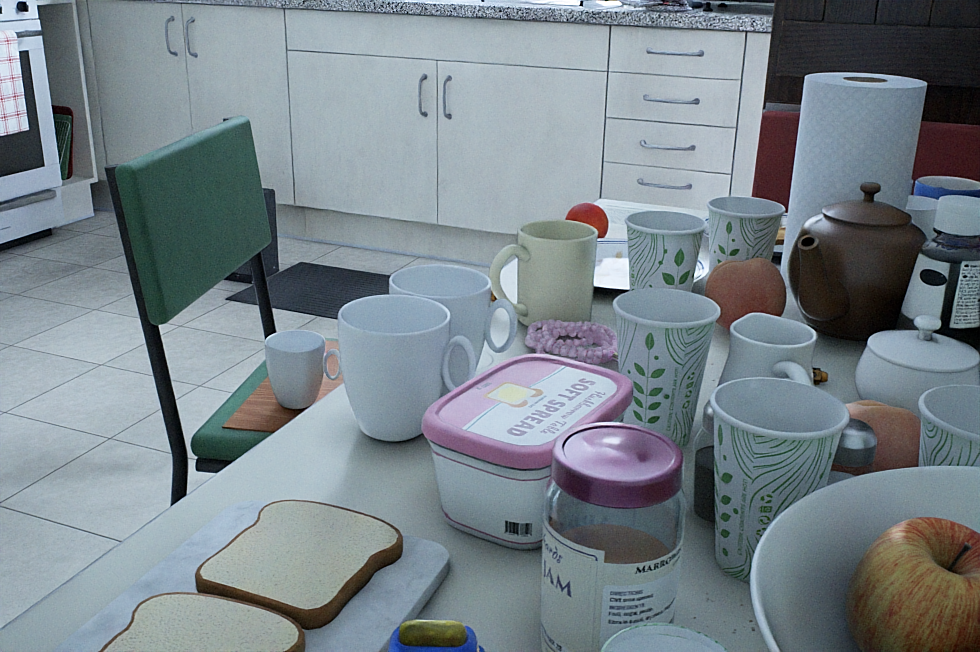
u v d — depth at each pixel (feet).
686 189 10.624
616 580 1.649
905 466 2.150
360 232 12.635
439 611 1.935
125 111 13.192
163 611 1.801
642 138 10.630
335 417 2.703
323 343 4.711
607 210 4.808
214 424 4.644
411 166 11.809
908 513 1.829
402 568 2.002
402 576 1.977
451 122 11.427
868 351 2.657
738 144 10.263
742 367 2.411
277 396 4.745
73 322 10.125
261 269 5.552
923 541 1.590
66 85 13.280
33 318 10.209
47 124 12.360
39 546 6.447
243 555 1.967
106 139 13.470
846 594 1.680
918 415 2.549
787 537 1.673
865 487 1.808
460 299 2.655
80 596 1.959
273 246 11.529
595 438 1.744
